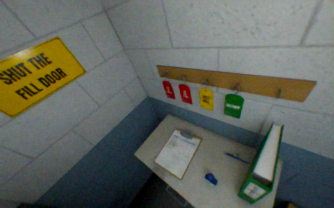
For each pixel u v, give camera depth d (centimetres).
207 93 60.1
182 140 88.8
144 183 158.2
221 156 74.3
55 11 56.6
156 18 53.6
